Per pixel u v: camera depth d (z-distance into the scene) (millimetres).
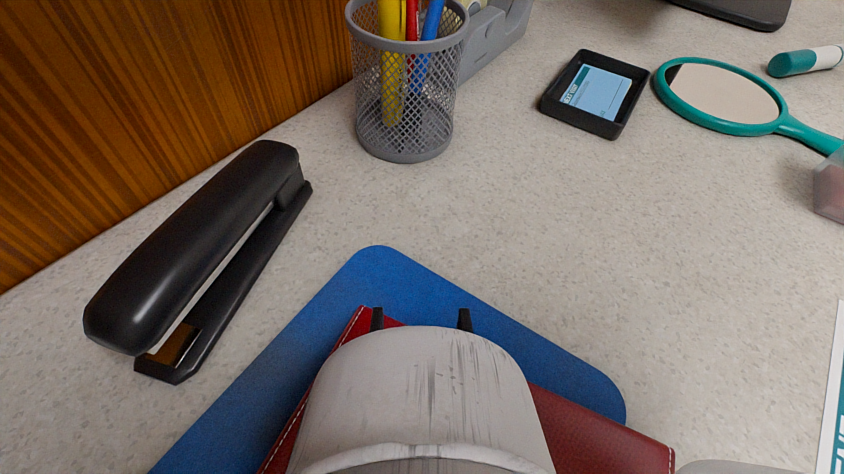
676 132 354
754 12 496
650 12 508
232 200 204
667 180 314
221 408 189
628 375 215
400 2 250
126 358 204
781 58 414
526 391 120
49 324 212
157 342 171
